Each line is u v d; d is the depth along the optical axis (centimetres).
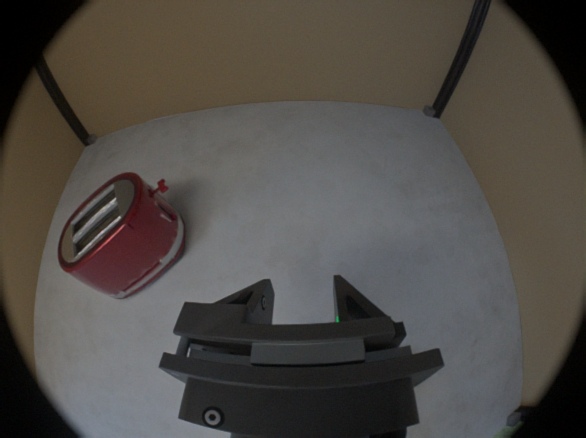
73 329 33.2
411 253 46.7
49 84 31.3
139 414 26.7
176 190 53.7
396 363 5.5
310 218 50.4
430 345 36.7
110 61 41.2
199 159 58.7
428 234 49.0
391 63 57.5
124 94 55.4
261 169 56.9
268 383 5.6
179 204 51.7
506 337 34.5
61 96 40.6
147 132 66.3
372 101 73.3
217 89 64.6
